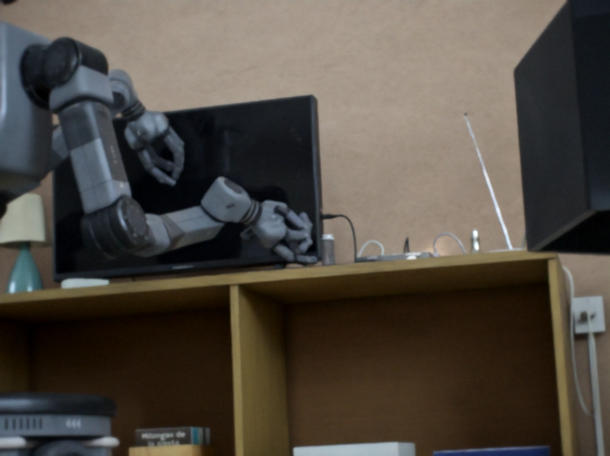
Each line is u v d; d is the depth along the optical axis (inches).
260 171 124.08
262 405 118.40
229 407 128.90
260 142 124.60
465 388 123.39
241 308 114.52
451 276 115.43
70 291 117.61
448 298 125.32
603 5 10.46
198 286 114.62
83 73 96.30
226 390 129.28
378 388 125.49
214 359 130.17
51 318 132.07
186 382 130.48
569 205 10.73
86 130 95.59
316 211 121.99
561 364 105.96
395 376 125.28
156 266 125.06
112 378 132.54
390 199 130.41
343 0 135.44
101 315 131.54
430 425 123.61
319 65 134.85
